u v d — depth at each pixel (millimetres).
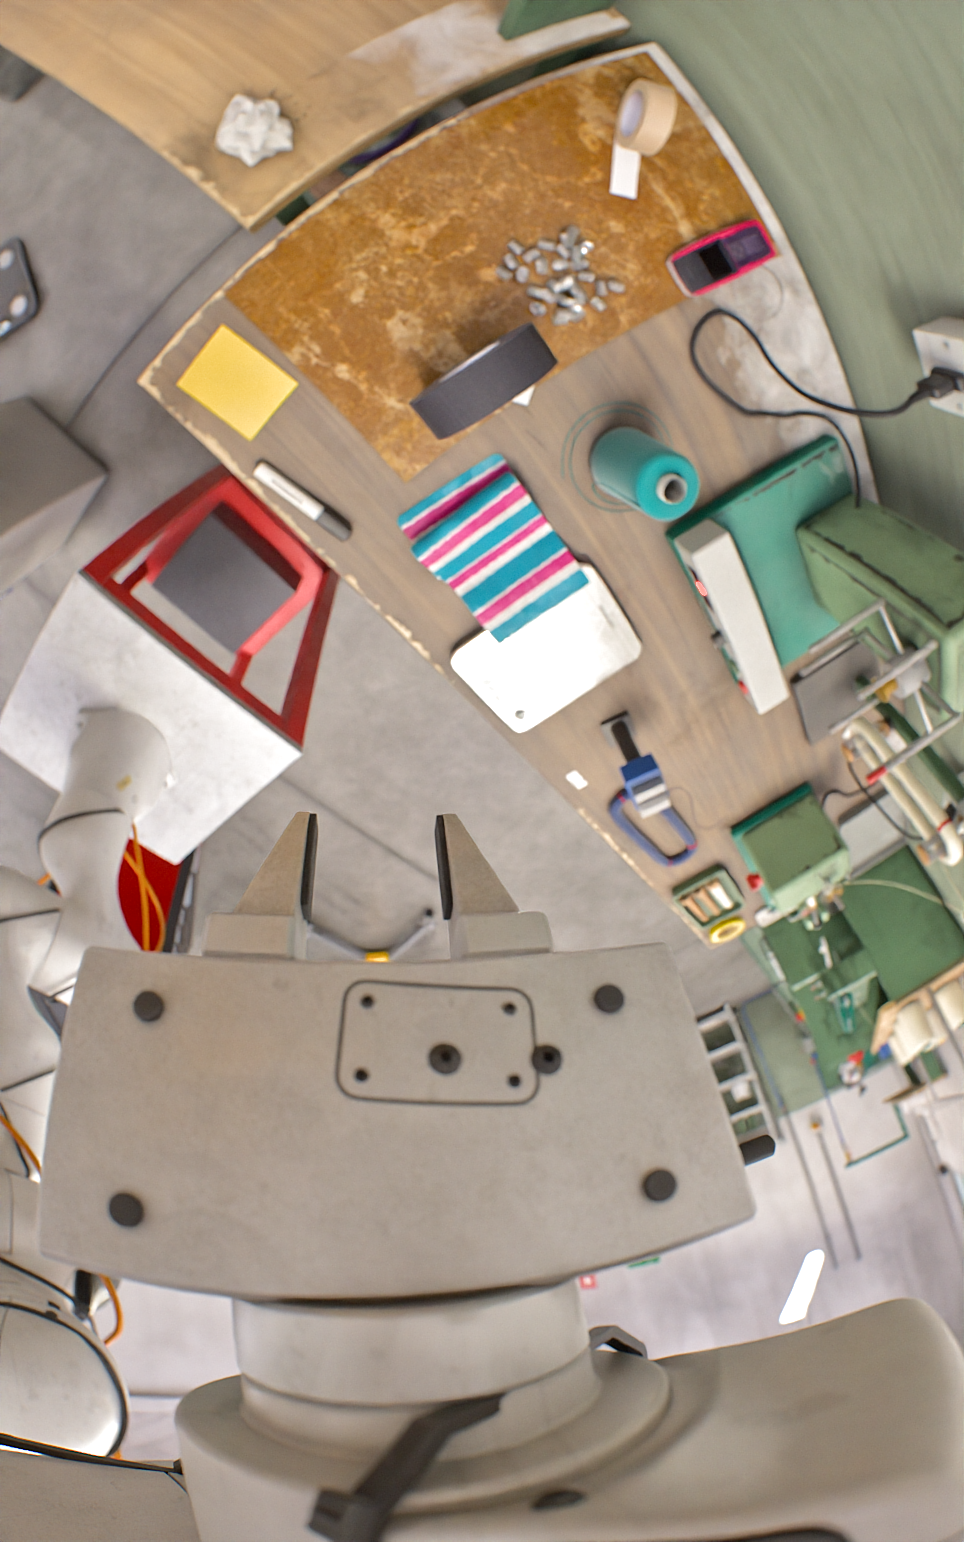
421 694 1774
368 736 1858
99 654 574
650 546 621
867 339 381
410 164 285
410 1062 82
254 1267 50
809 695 804
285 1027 82
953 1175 2081
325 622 1033
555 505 572
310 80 196
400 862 2356
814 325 422
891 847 1263
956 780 595
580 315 411
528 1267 58
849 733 920
